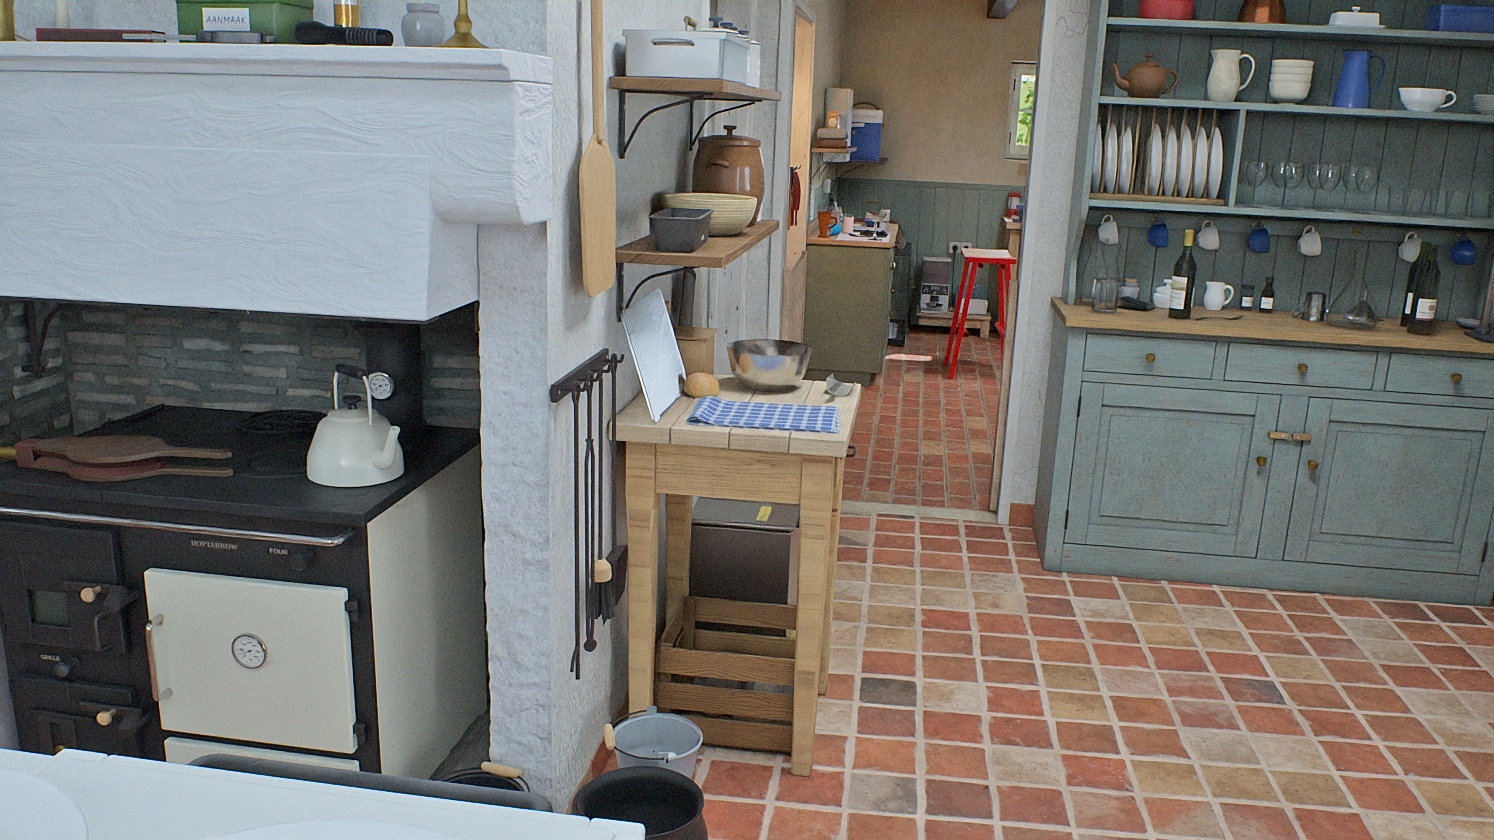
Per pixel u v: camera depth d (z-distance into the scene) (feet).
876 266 22.156
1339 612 12.757
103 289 6.619
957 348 23.628
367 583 7.232
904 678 10.917
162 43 6.128
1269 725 10.237
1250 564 13.301
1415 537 12.955
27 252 6.672
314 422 8.753
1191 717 10.340
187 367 9.400
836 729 9.945
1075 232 13.444
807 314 22.580
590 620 8.066
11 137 6.584
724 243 8.939
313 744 7.464
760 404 9.142
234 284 6.505
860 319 22.455
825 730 9.929
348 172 6.320
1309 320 13.271
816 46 22.033
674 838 7.340
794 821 8.610
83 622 7.505
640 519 8.824
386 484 7.569
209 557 7.332
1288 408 12.801
